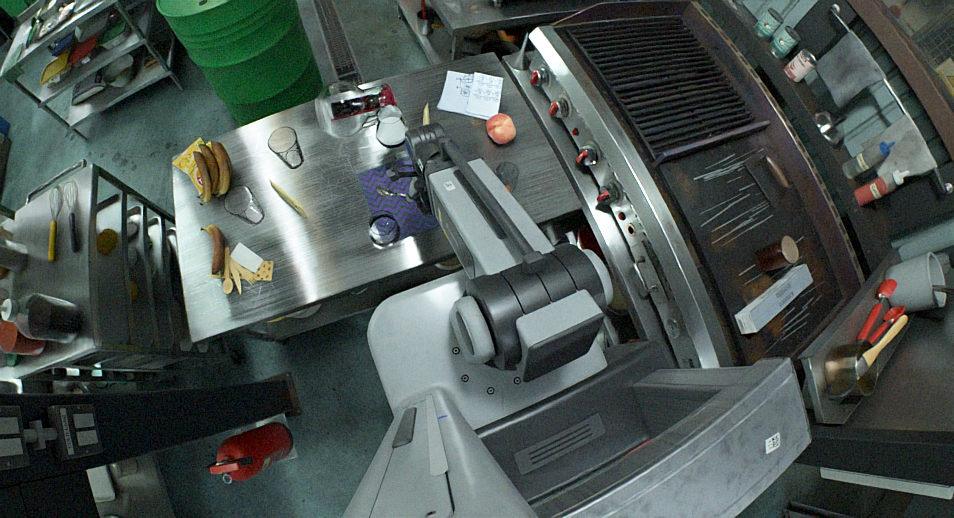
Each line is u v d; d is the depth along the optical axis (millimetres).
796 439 238
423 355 531
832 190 928
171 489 1377
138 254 1119
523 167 1072
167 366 1560
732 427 250
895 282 462
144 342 1028
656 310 942
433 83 1168
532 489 461
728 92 951
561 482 463
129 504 1155
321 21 2226
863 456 313
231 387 1056
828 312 726
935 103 395
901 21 966
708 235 799
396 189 1048
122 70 1885
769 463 234
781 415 247
